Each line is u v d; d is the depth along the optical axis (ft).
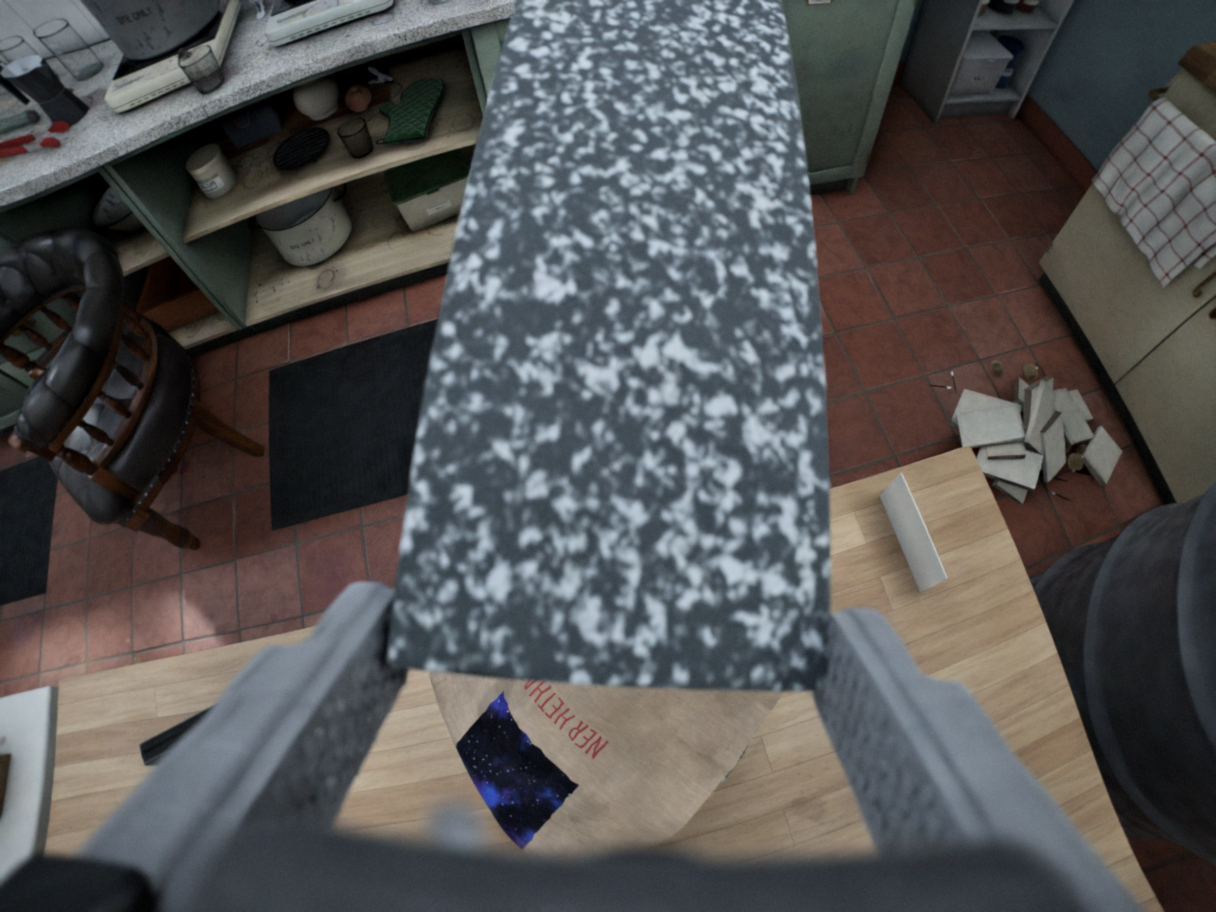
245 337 6.379
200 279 5.250
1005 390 5.581
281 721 0.229
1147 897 1.689
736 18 0.507
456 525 0.341
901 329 5.925
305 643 0.285
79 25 4.285
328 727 0.254
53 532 5.560
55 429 3.341
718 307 0.408
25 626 5.126
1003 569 2.241
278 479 5.628
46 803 2.107
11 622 5.150
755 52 0.495
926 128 7.207
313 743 0.237
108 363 3.817
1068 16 5.859
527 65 0.447
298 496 5.548
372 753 2.109
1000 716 2.013
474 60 4.251
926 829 0.211
